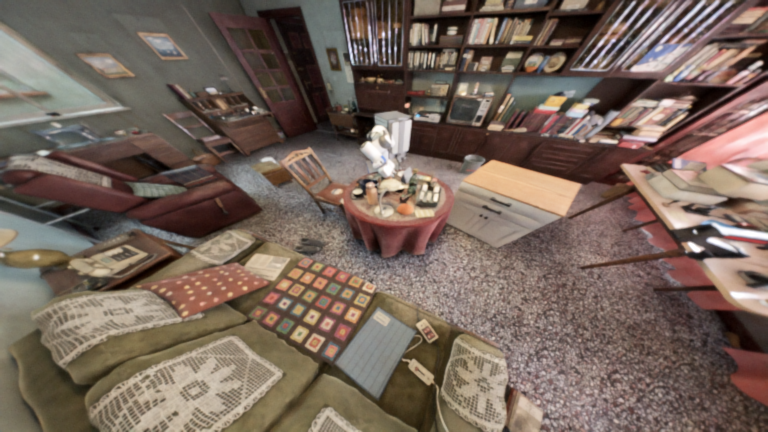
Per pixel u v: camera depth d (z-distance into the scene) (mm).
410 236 1224
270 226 1884
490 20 1616
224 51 2580
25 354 536
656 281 1427
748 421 885
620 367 1037
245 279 945
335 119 3193
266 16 2493
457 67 1991
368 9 1838
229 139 2789
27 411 483
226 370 541
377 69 2323
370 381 718
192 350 562
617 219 1958
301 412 510
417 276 1461
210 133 2882
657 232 1727
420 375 720
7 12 1448
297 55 3424
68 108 1888
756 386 916
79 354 467
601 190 2370
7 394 497
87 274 841
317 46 2576
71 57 1732
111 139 1986
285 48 3201
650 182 1317
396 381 721
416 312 919
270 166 2239
